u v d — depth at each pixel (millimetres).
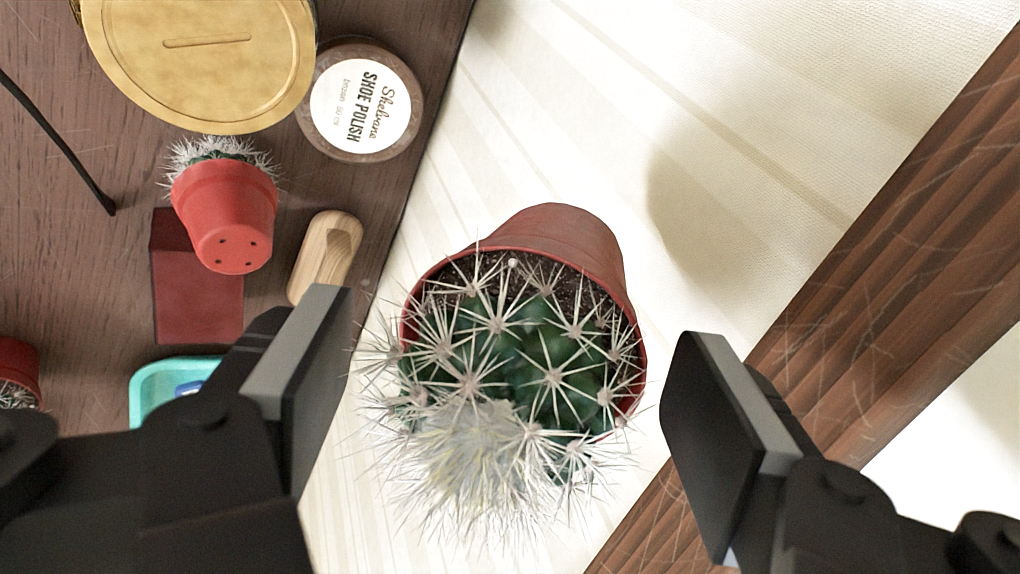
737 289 196
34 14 339
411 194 472
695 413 111
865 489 81
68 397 485
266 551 54
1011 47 121
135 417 488
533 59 329
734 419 96
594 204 266
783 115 189
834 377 142
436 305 143
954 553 80
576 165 282
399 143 415
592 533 242
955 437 130
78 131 377
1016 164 118
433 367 118
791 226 182
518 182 328
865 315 137
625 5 265
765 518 87
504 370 113
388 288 494
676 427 119
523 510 120
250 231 346
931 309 127
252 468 69
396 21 393
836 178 172
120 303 451
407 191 467
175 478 67
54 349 457
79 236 414
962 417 129
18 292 424
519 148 331
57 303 437
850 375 139
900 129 159
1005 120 121
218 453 71
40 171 384
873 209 139
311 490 620
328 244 428
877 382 134
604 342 136
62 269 423
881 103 165
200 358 489
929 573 79
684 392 117
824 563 64
